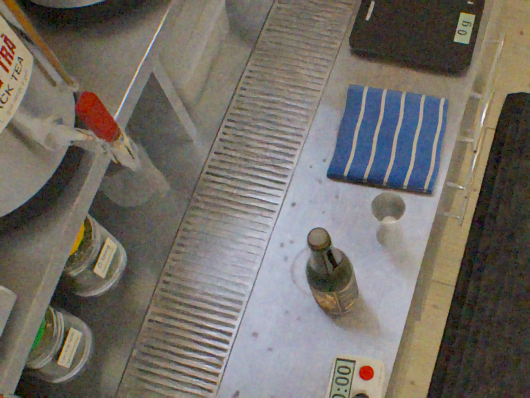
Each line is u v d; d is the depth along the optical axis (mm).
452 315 1854
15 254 737
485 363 1815
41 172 711
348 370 924
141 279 980
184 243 1000
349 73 1096
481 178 1992
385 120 1049
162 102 948
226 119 1066
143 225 1007
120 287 976
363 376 919
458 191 1977
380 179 1017
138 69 816
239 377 939
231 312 968
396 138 1040
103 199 1019
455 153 1369
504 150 2014
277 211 1018
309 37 1120
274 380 939
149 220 1010
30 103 654
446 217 1687
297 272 989
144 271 984
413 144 1037
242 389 934
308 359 949
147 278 981
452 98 1085
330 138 1058
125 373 937
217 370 942
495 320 1852
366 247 1003
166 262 990
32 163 691
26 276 729
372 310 973
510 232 1933
